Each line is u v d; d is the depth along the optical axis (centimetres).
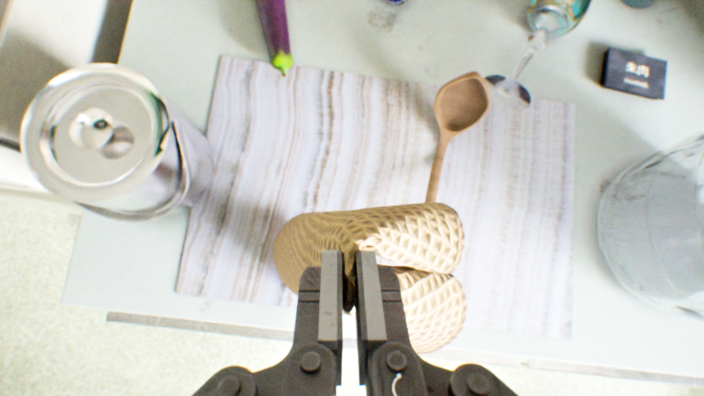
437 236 17.2
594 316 53.9
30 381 113.4
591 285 54.6
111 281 51.1
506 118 58.0
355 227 14.3
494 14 61.1
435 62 59.1
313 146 55.6
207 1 58.7
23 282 117.9
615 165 57.9
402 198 55.0
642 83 58.8
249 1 59.1
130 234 52.3
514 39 60.5
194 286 51.4
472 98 52.9
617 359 53.0
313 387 8.6
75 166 39.4
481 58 59.7
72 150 39.7
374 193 54.9
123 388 114.4
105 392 114.0
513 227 55.2
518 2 61.7
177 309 51.0
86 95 40.7
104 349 115.9
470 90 52.2
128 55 56.6
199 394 8.4
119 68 40.1
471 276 53.7
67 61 53.8
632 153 58.3
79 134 37.6
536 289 53.8
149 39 57.2
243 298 51.5
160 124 39.2
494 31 60.6
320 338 9.8
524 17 61.3
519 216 55.5
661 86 58.9
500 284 53.7
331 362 9.1
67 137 39.9
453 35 60.1
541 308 53.4
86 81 39.8
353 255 12.6
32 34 47.4
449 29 60.2
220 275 51.8
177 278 51.7
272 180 54.4
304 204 54.1
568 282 54.3
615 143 58.5
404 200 55.0
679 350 53.7
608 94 59.8
